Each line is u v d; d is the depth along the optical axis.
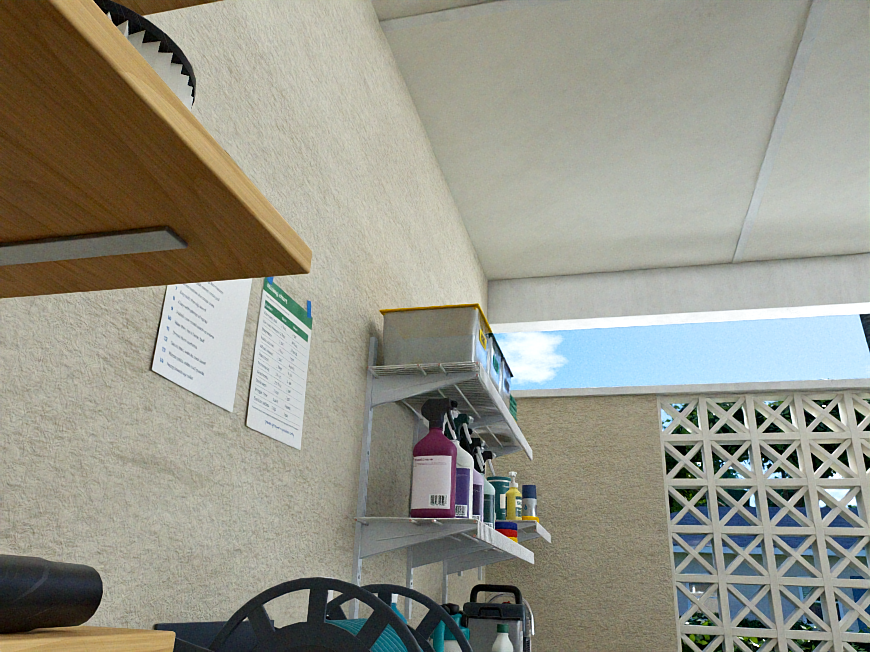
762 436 3.068
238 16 1.225
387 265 1.982
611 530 3.059
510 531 2.142
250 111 1.247
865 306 3.187
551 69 2.205
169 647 0.406
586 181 2.779
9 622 0.326
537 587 3.048
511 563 3.113
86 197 0.401
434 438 1.613
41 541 0.741
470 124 2.475
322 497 1.452
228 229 0.430
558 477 3.201
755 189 2.770
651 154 2.596
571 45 2.107
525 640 2.118
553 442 3.267
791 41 2.058
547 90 2.295
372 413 1.746
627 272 3.492
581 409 3.292
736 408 3.146
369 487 1.731
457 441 1.802
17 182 0.389
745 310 3.283
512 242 3.273
